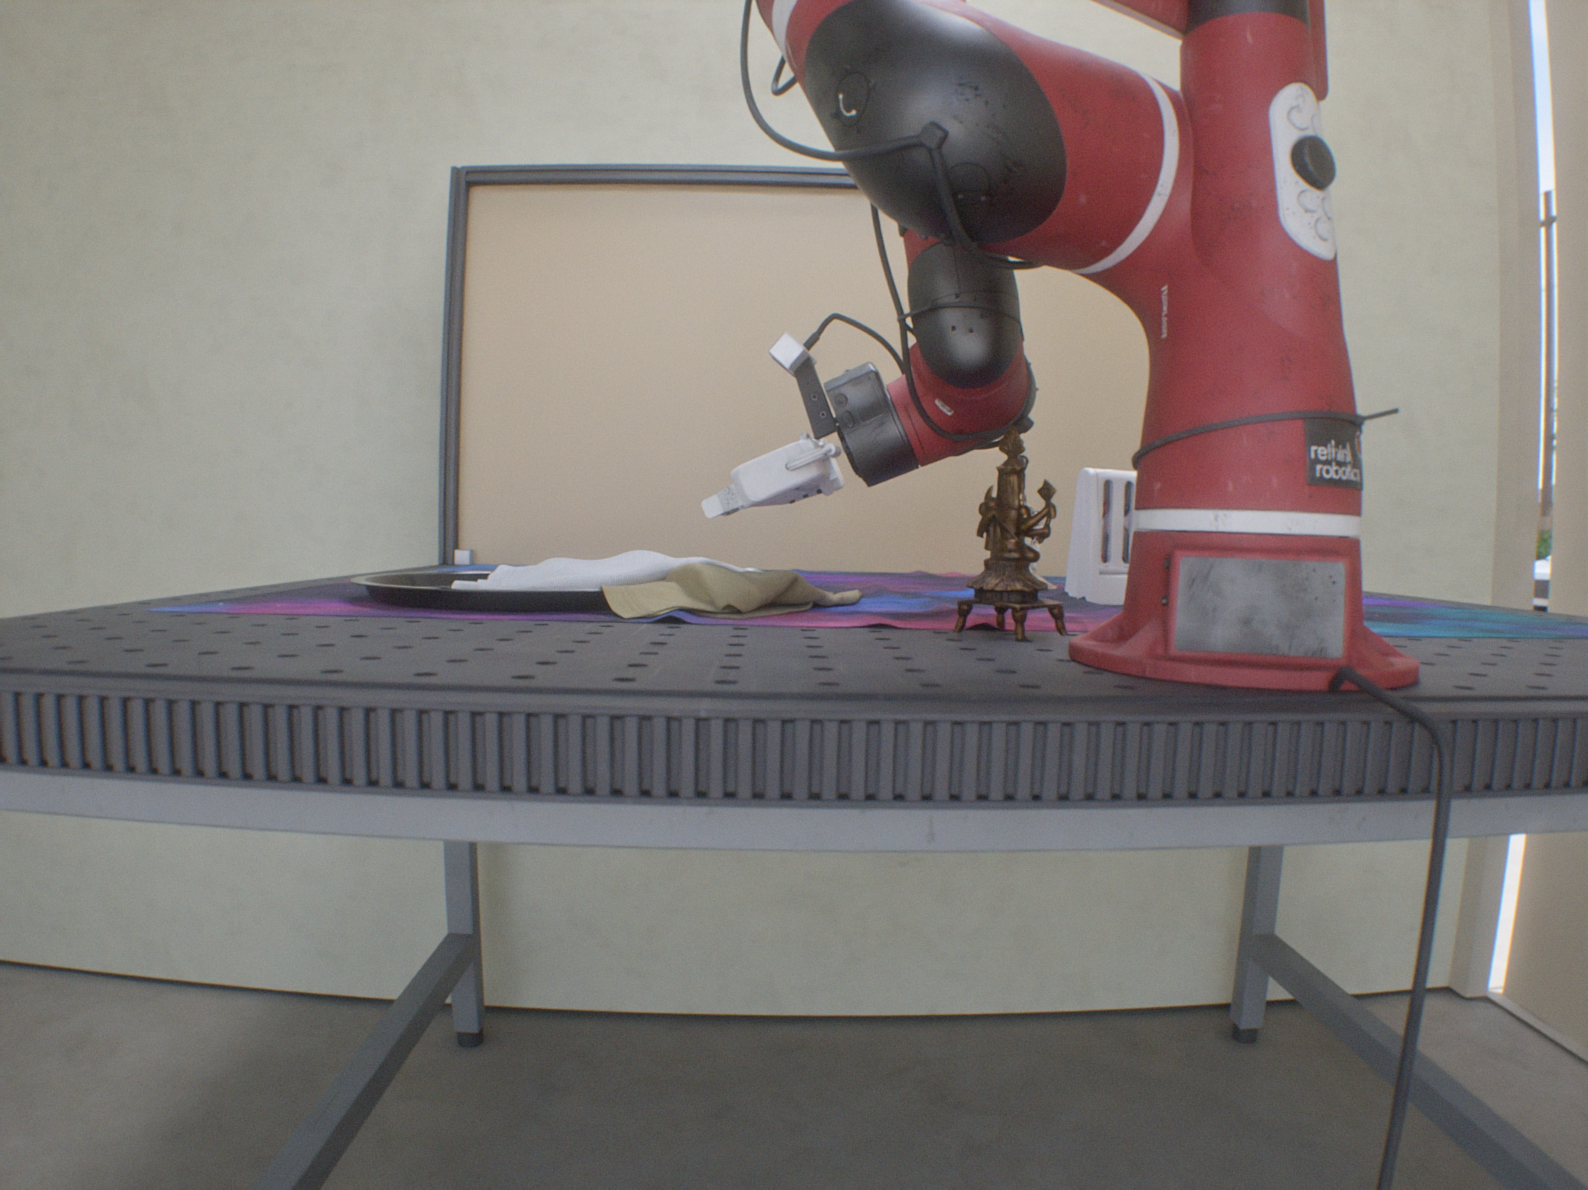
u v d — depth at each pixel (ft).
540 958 6.146
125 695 1.334
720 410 5.644
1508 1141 3.500
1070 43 5.836
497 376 5.584
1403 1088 1.324
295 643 1.856
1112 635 1.928
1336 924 6.330
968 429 2.738
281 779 1.355
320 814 1.492
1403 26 5.893
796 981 6.215
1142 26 5.842
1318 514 1.646
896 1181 4.563
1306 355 1.657
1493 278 6.041
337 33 5.664
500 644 1.943
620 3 5.722
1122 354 5.699
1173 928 6.283
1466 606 3.911
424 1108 4.986
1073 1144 4.854
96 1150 4.242
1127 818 1.537
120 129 5.648
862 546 5.730
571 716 1.363
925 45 1.581
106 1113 4.557
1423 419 6.094
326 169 5.731
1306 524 1.644
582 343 5.588
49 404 5.764
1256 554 1.643
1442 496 6.137
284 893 6.057
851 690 1.494
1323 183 1.665
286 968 6.095
